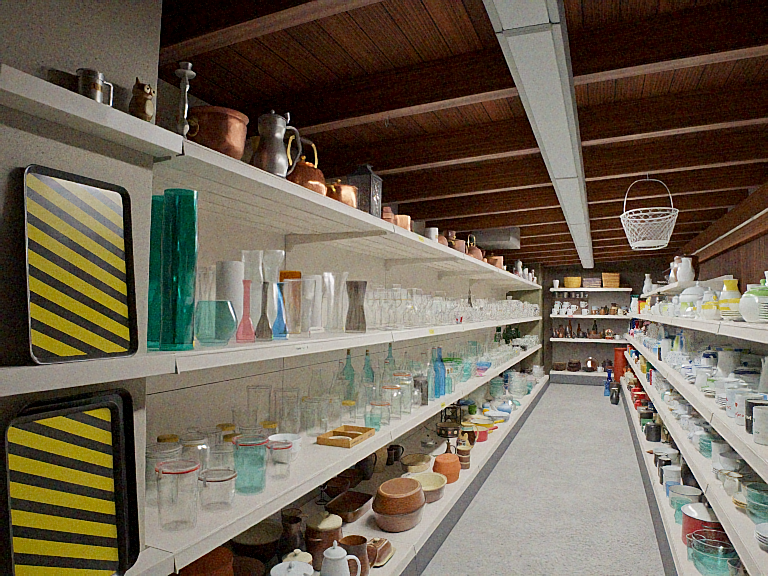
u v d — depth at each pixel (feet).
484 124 8.309
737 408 5.365
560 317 29.847
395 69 6.354
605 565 7.967
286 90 6.860
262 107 7.074
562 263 27.985
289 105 6.910
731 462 6.056
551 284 30.275
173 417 6.313
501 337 27.428
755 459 4.287
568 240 18.957
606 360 28.067
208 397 6.898
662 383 12.300
